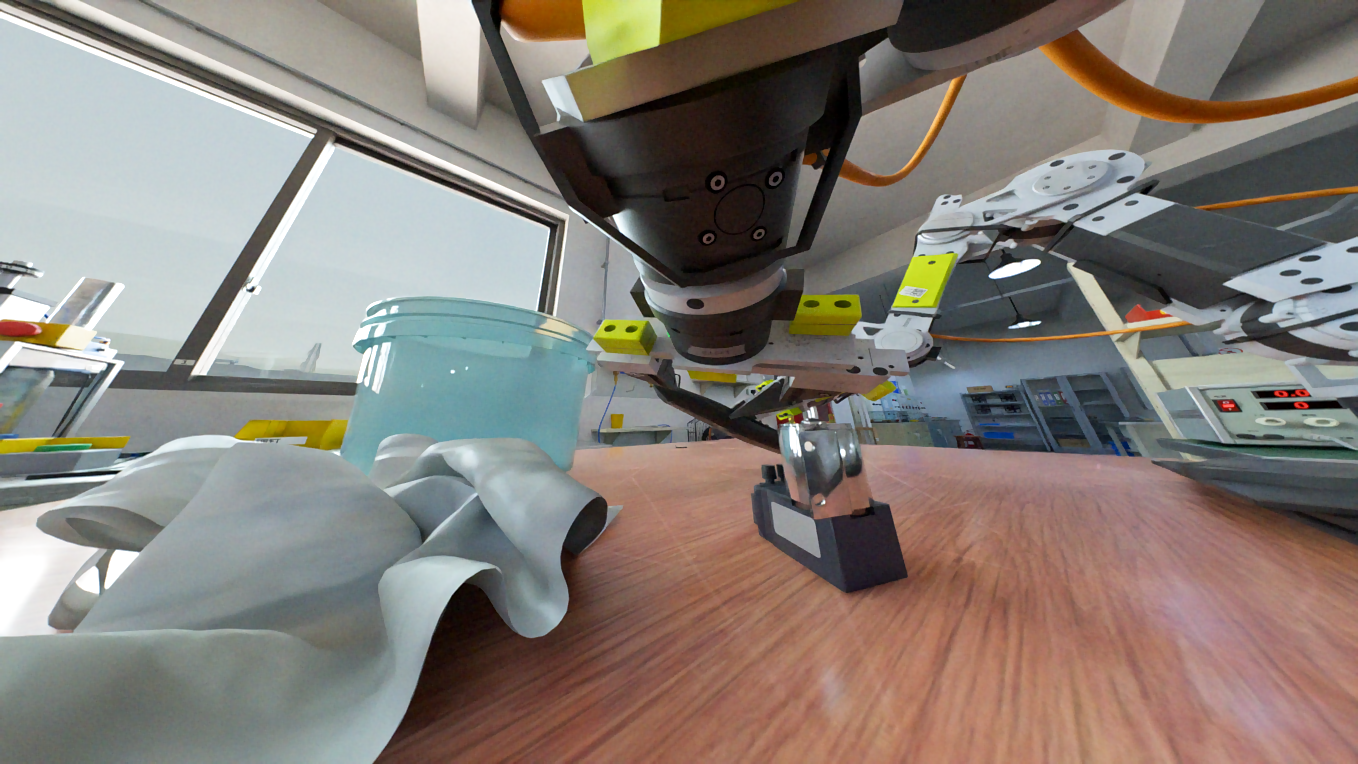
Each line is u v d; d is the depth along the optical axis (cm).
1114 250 24.0
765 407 26.7
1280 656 7.5
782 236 8.2
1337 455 42.3
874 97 7.9
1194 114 9.3
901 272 296.4
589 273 183.8
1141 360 80.1
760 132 5.0
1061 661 7.4
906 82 7.3
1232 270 19.4
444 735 5.9
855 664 7.4
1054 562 12.4
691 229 6.9
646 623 9.1
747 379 257.8
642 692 6.8
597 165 6.0
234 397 87.3
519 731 5.9
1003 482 27.7
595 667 7.5
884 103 8.0
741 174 5.8
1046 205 25.8
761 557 13.3
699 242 7.3
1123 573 11.5
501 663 7.6
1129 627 8.6
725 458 49.0
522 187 171.2
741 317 10.3
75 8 92.0
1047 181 25.9
